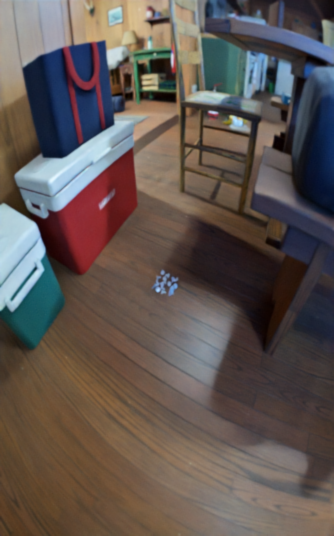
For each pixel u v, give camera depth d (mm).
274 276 841
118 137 822
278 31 372
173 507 411
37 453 464
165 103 2943
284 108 1162
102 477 452
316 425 485
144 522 387
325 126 242
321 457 423
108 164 819
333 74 216
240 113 789
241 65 1944
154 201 1186
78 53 536
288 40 373
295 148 381
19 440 475
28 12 452
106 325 737
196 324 731
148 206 1158
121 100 2642
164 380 621
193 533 367
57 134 610
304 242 390
